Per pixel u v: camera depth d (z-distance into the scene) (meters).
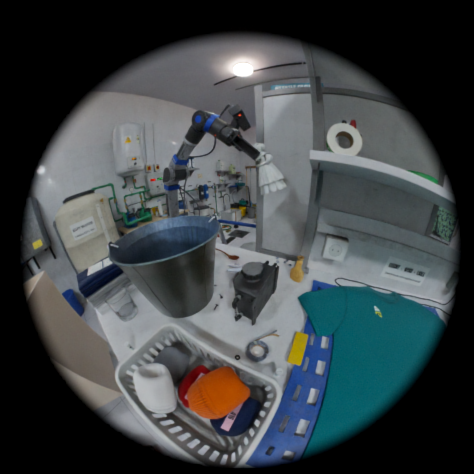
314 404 0.150
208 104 1.890
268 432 0.110
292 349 0.268
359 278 0.458
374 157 0.296
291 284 0.488
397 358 0.151
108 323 0.302
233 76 1.064
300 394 0.171
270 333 0.317
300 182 0.495
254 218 4.257
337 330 0.287
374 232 0.363
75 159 0.756
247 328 0.343
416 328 0.186
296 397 0.173
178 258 0.244
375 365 0.167
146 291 0.276
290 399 0.166
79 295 1.140
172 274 0.260
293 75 0.936
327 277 0.505
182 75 0.890
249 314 0.354
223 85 1.294
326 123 0.328
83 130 0.660
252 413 0.129
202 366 0.213
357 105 0.224
